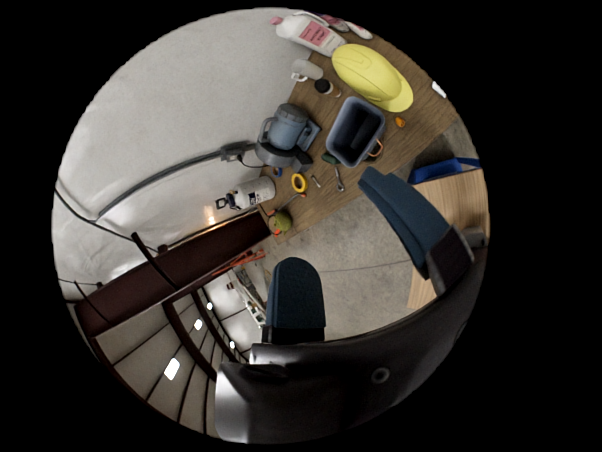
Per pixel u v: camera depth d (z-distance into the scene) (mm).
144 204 657
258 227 1811
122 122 156
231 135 636
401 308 973
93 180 188
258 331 15207
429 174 423
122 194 431
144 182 501
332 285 2319
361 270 1581
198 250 1497
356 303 1826
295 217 950
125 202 500
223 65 216
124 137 221
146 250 884
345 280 1948
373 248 1316
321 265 2426
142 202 627
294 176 741
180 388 1426
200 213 1282
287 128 427
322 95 349
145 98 157
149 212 758
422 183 197
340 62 115
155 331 3189
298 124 409
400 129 195
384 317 1263
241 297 16101
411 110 114
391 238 1056
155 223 920
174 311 5219
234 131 618
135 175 434
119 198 419
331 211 642
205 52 116
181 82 203
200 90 290
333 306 2516
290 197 904
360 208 1321
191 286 5884
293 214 957
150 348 2094
